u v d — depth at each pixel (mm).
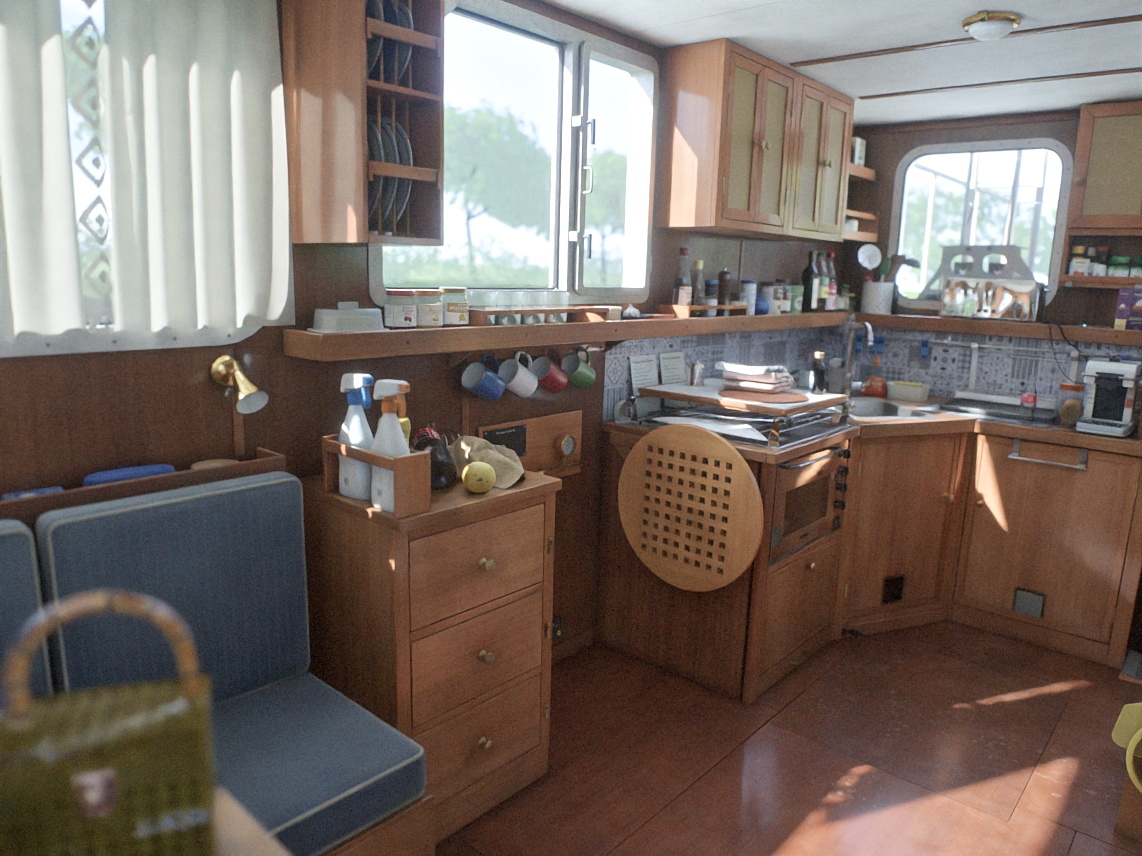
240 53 1543
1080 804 1963
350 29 1472
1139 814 1820
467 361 2111
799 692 2492
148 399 1542
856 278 3879
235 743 1401
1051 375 3168
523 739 1951
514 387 2194
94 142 1348
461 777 1803
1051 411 3097
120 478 1439
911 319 3470
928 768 2108
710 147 2511
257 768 1334
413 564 1602
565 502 2558
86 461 1473
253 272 1650
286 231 1669
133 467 1479
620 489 2525
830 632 2838
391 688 1631
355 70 1477
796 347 3642
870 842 1821
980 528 2937
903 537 2897
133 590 1356
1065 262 3203
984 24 2120
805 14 2185
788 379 2696
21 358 1367
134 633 1367
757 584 2328
